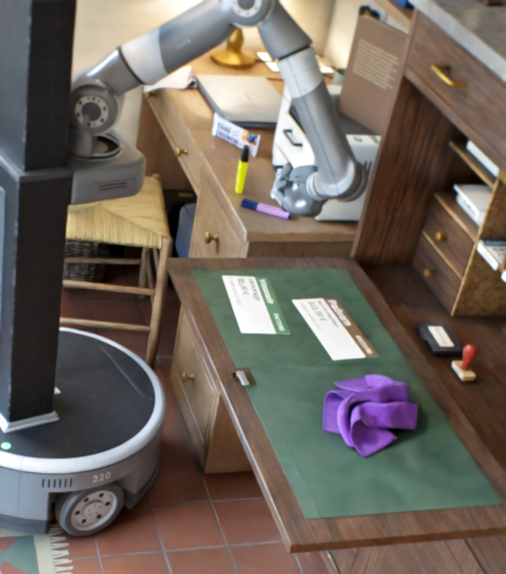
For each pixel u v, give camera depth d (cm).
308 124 213.1
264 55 338.8
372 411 184.3
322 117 211.6
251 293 217.1
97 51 332.9
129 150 232.2
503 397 204.3
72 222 298.2
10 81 209.2
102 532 266.4
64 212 223.6
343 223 252.7
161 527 270.8
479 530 169.5
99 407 263.7
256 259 229.1
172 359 331.0
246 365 196.4
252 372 194.9
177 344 310.9
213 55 328.5
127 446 253.6
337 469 176.0
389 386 186.8
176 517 274.6
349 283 226.4
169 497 280.3
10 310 232.6
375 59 251.4
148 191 320.4
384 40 247.6
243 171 253.6
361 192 218.1
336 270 230.1
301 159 253.9
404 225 234.6
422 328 217.4
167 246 298.4
